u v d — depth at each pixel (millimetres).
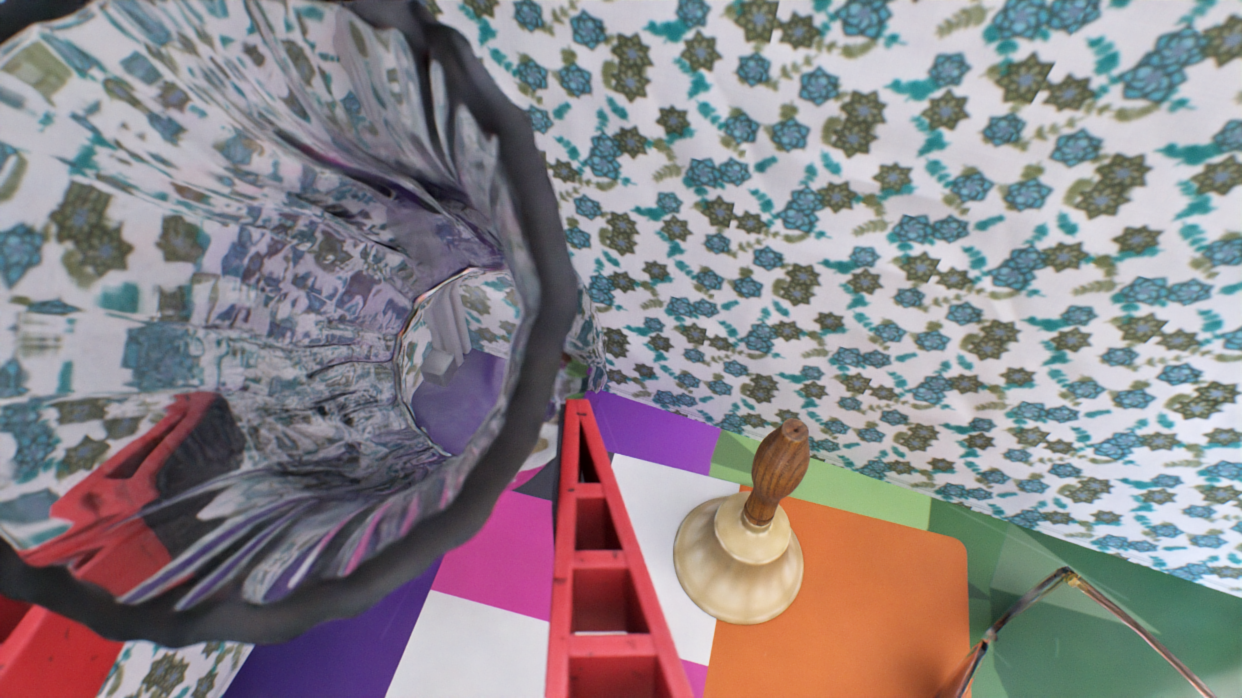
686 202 363
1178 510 418
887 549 465
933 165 302
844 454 488
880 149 304
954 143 291
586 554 100
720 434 512
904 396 421
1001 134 282
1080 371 362
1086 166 281
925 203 317
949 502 490
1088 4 239
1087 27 244
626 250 404
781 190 337
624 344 475
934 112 284
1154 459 392
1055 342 353
